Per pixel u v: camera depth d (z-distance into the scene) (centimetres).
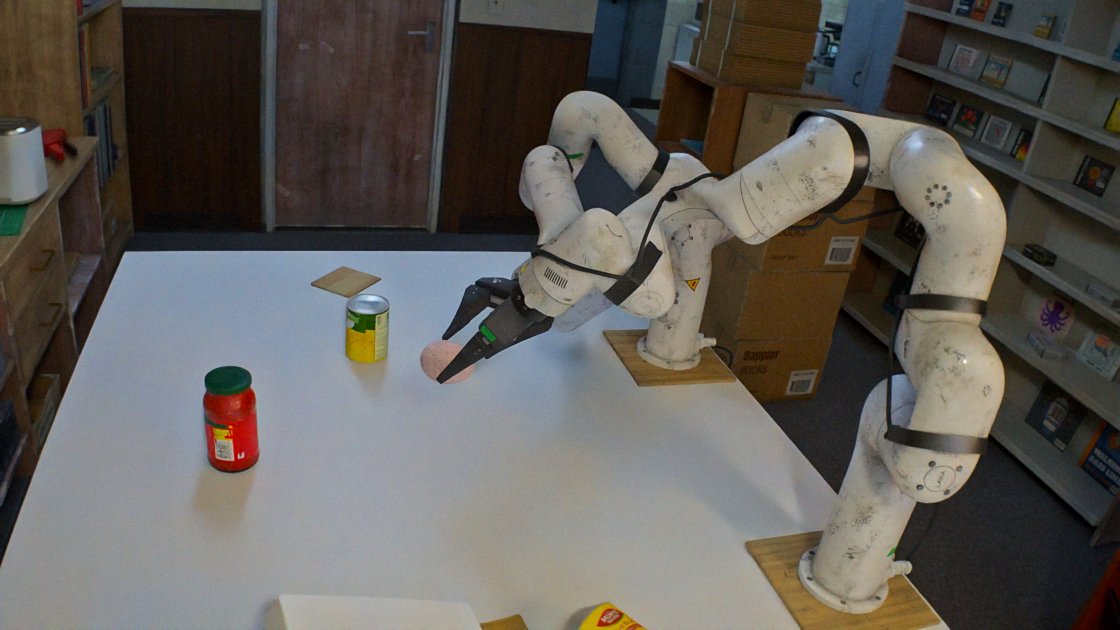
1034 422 300.1
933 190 78.7
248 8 353.0
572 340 162.4
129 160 368.5
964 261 82.1
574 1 391.5
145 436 117.6
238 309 156.4
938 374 81.2
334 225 417.5
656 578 105.8
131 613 88.1
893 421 90.7
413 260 187.5
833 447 291.8
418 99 399.3
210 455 112.5
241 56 361.9
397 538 106.6
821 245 287.3
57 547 94.9
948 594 226.7
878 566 100.6
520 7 386.1
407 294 171.5
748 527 117.3
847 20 543.5
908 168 81.0
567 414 138.5
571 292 96.8
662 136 336.2
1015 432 296.3
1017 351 283.9
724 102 289.0
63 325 216.4
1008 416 307.0
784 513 121.1
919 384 83.5
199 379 133.2
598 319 172.2
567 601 100.3
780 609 102.9
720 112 290.4
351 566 100.8
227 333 147.8
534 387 144.9
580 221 93.6
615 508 117.9
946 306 84.4
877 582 102.7
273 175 394.0
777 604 103.6
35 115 272.2
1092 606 169.0
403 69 390.5
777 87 300.4
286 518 106.9
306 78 379.9
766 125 275.9
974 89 300.3
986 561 241.6
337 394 135.0
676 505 120.1
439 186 427.5
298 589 96.0
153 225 385.6
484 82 398.7
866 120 91.6
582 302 136.7
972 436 82.9
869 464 97.1
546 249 97.6
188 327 147.8
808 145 84.7
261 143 392.1
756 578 107.7
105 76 329.0
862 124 91.4
